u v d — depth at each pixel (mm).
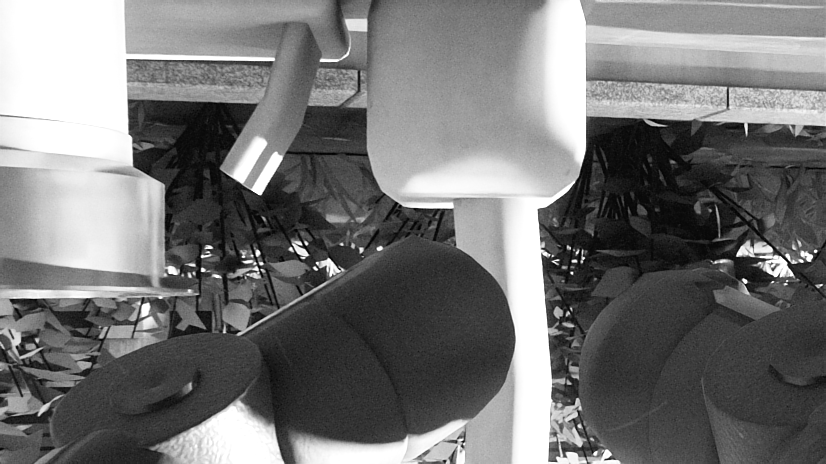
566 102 418
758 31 603
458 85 411
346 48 466
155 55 461
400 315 141
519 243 440
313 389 135
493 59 413
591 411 155
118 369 136
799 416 133
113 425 129
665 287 155
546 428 445
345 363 137
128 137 303
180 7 398
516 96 414
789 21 584
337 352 137
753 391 137
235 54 461
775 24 590
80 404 133
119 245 287
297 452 134
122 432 127
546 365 445
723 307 150
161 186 304
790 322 145
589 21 581
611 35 609
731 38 618
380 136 411
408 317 141
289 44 414
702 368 145
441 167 412
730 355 142
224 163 412
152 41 438
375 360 139
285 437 134
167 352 137
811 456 130
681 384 145
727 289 156
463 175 414
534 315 442
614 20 580
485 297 146
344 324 139
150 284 297
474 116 412
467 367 144
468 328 144
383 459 141
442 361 142
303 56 425
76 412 132
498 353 147
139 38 433
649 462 151
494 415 438
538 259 445
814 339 141
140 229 293
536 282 444
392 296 142
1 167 270
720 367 141
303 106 454
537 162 416
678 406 145
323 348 137
